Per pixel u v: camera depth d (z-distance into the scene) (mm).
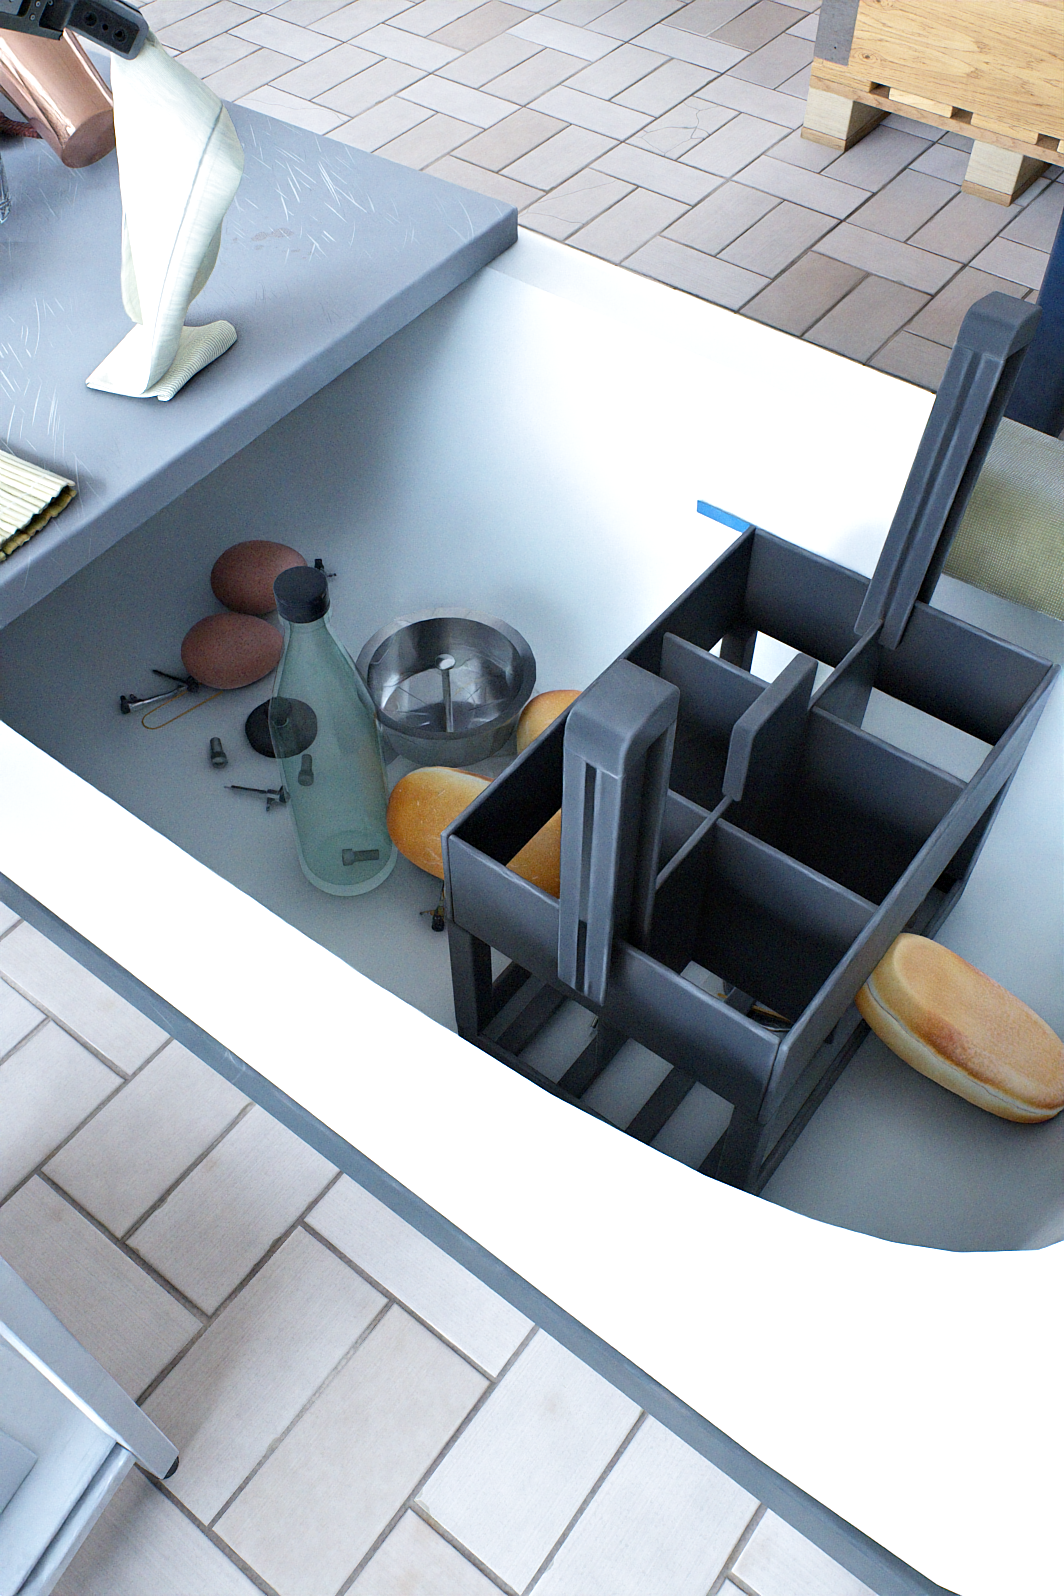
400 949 900
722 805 696
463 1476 1186
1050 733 889
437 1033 598
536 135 2689
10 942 1530
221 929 631
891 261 2396
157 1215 1333
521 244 1000
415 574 1124
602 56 2908
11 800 680
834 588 808
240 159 713
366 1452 1199
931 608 774
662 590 1050
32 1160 1369
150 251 748
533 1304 553
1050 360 1510
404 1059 589
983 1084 774
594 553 1074
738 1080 642
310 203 984
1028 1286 528
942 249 2419
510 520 1110
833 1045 856
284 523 1164
